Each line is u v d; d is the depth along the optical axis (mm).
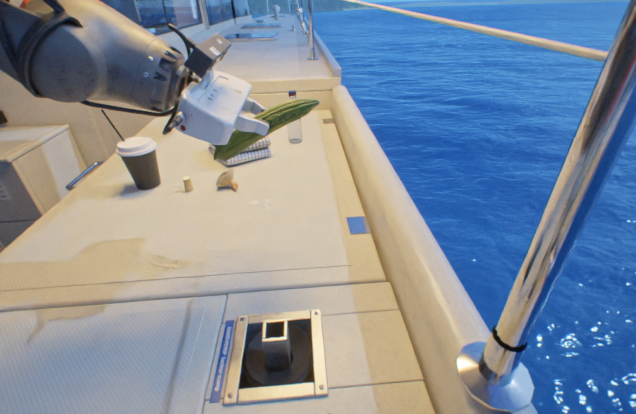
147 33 441
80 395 410
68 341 475
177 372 432
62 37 362
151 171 831
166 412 391
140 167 808
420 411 387
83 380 426
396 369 431
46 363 447
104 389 415
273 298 537
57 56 367
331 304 524
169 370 435
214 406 397
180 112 409
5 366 445
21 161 1164
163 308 524
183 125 419
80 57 376
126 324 498
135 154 782
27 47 350
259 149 986
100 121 1418
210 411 392
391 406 393
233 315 510
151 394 409
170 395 407
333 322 495
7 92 1327
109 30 404
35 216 1245
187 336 478
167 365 441
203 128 417
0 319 513
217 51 438
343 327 487
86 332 488
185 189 836
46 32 352
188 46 472
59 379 428
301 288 555
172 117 472
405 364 437
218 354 454
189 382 422
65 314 518
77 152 1458
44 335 485
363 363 439
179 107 413
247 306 524
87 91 402
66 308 529
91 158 1503
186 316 508
